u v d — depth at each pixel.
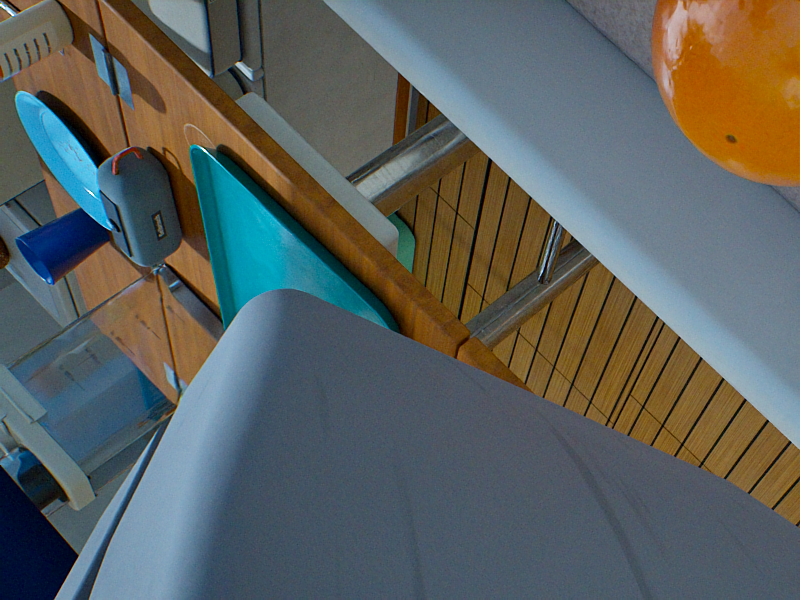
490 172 2.502
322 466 0.083
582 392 2.820
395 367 0.106
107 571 0.091
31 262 1.751
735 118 0.328
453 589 0.082
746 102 0.323
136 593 0.076
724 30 0.319
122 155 1.372
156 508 0.086
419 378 0.107
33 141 1.661
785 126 0.325
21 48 1.314
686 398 2.520
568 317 2.650
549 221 2.462
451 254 2.846
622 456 0.122
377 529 0.081
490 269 2.760
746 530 0.122
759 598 0.108
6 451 1.551
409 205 2.839
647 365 2.546
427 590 0.080
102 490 4.755
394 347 0.114
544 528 0.095
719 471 2.611
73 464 1.502
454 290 2.951
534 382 2.960
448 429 0.099
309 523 0.077
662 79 0.342
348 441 0.088
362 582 0.077
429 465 0.092
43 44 1.332
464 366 0.125
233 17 1.855
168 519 0.079
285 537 0.075
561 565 0.092
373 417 0.093
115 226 1.438
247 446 0.081
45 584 0.393
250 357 0.095
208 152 1.248
